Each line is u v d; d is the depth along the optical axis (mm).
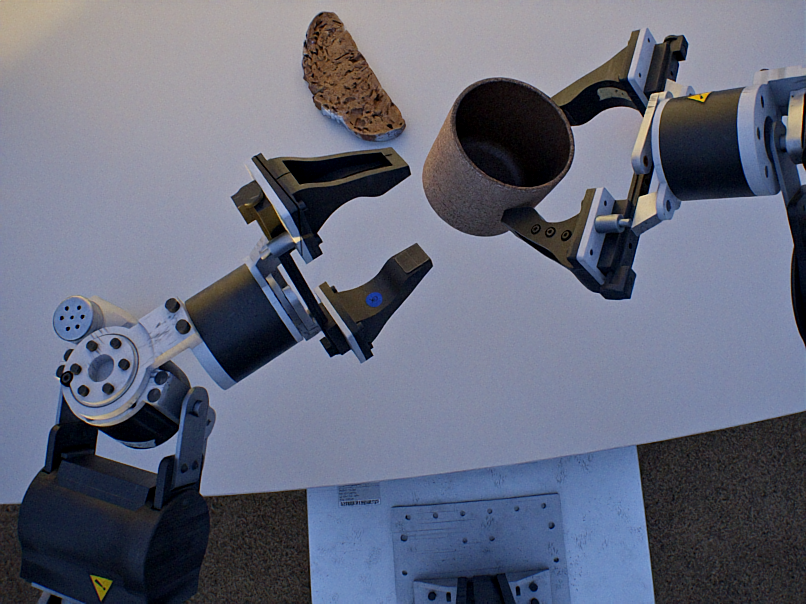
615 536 794
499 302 597
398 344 584
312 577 780
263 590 1182
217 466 544
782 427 1282
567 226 343
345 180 327
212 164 654
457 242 619
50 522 307
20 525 307
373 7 724
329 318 412
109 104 685
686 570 1183
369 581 778
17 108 687
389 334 587
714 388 563
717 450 1270
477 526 794
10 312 597
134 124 674
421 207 632
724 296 594
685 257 609
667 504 1234
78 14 736
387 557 790
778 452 1263
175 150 661
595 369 572
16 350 582
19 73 706
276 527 1229
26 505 310
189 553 333
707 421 552
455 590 704
